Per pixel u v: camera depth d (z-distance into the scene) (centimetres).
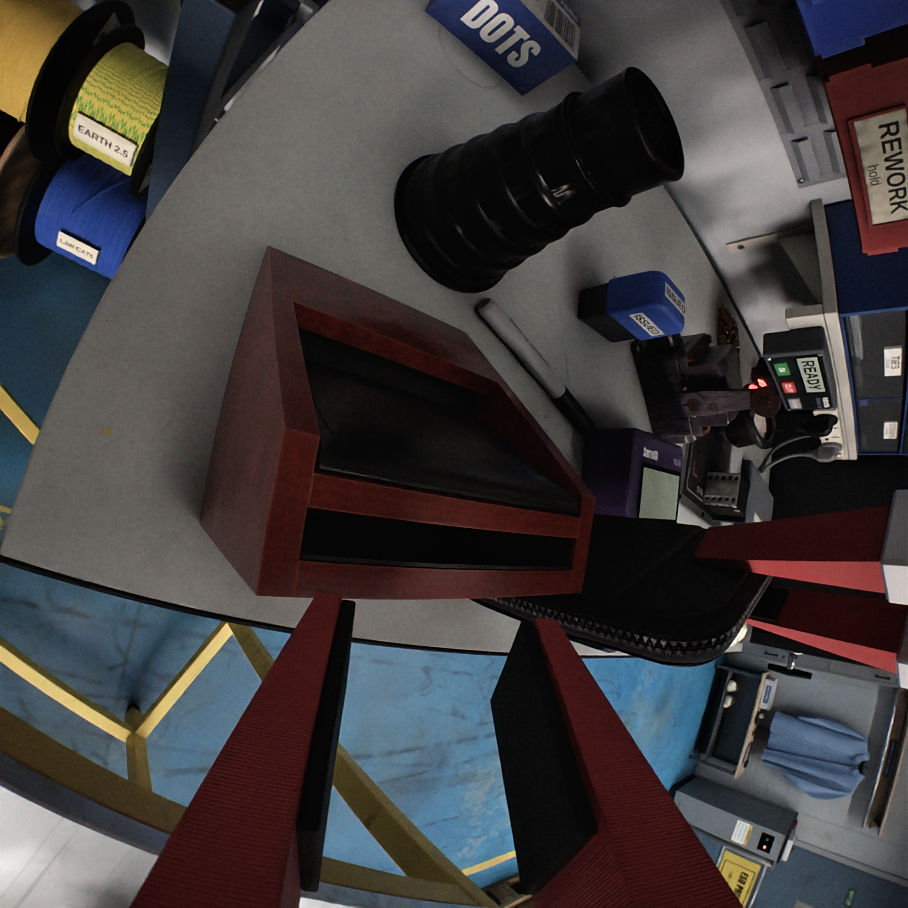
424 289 24.9
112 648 77.3
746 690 323.6
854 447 63.6
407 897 20.9
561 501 16.1
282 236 19.3
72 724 69.2
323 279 19.3
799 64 29.8
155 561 15.8
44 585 69.2
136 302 15.3
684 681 280.9
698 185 49.2
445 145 25.8
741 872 219.2
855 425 58.3
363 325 17.5
